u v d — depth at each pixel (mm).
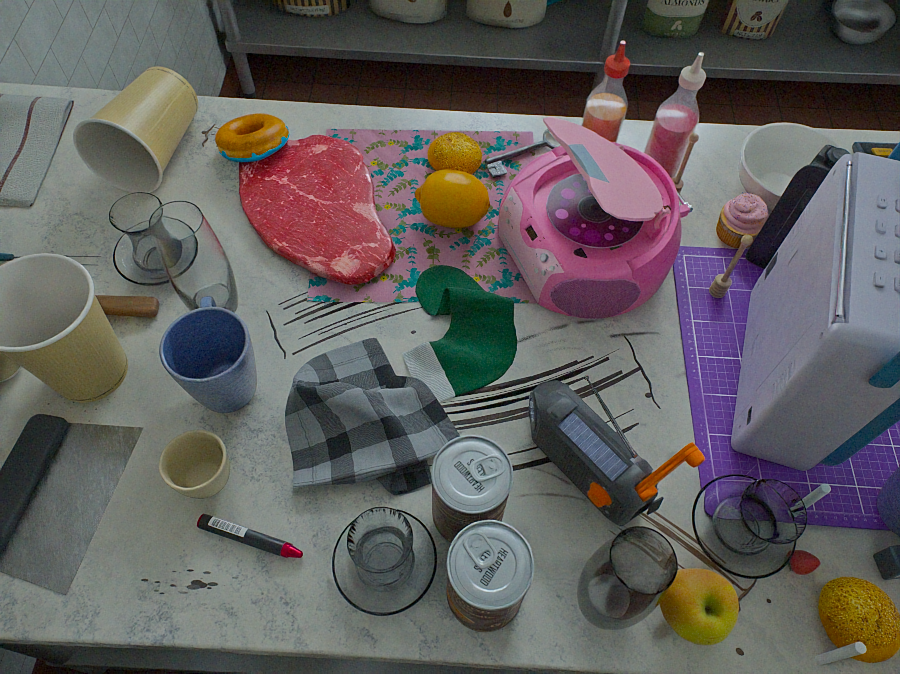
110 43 1563
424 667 1342
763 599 739
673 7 2145
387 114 1082
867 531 777
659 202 858
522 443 819
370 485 790
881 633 693
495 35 2229
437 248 956
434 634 715
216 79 2203
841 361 616
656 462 811
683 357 880
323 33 2217
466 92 2419
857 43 2195
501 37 2225
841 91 2450
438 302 910
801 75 2179
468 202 920
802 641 720
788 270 779
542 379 861
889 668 710
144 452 805
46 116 1039
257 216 956
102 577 737
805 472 805
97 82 1517
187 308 902
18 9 1253
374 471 773
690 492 794
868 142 1049
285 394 844
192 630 713
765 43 2230
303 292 917
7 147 1023
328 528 766
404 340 884
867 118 2386
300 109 1084
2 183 987
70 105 1073
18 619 717
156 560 746
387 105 2380
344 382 850
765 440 757
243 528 751
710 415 838
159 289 915
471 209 924
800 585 747
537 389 785
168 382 849
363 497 783
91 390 813
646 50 2206
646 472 717
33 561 743
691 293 924
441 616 724
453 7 2293
